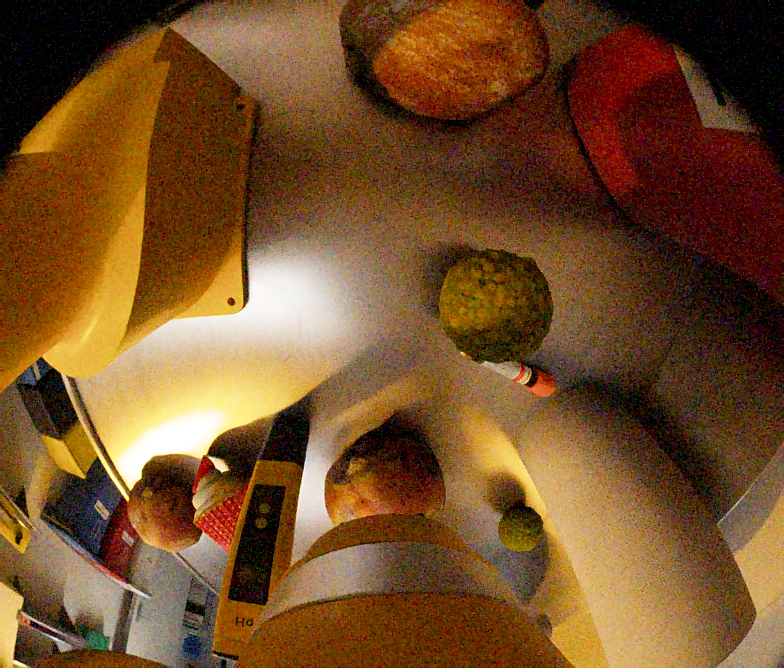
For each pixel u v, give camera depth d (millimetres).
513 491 276
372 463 175
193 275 86
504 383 183
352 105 69
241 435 189
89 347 57
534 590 313
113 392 145
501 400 193
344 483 181
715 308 110
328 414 185
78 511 606
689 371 150
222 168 66
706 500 118
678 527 82
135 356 133
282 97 58
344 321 146
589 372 184
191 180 52
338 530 100
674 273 123
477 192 104
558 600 264
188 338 135
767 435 61
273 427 174
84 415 146
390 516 106
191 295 99
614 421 150
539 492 199
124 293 51
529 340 102
